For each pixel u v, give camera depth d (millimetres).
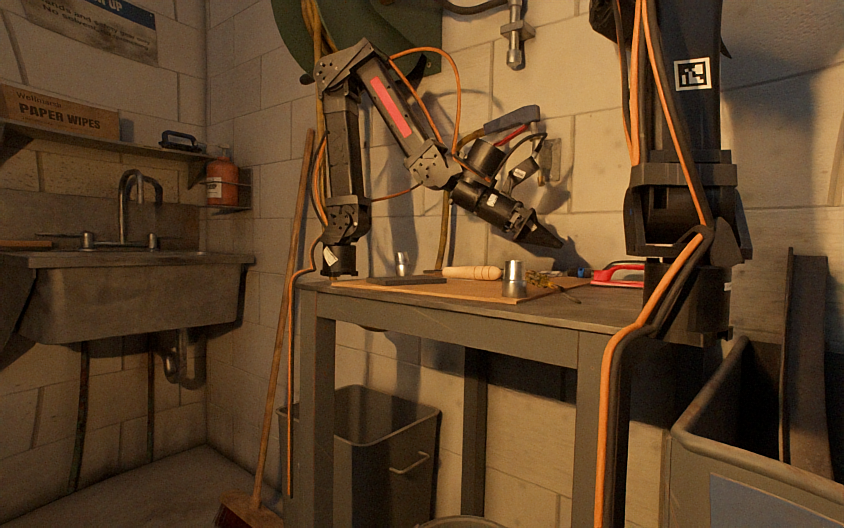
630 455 879
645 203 362
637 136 356
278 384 1661
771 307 737
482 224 1084
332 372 716
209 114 1951
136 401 1822
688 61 365
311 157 1504
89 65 1675
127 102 1753
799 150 713
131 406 1810
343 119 815
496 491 1076
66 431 1680
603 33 677
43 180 1594
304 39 1025
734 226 345
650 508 858
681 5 373
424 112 850
